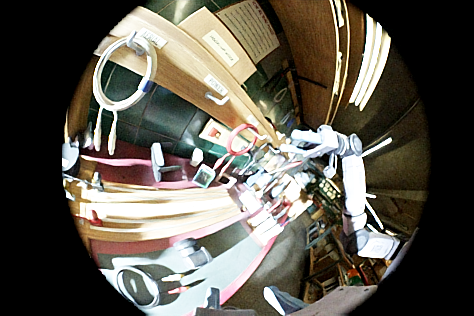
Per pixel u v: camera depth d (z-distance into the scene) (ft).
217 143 1.813
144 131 0.896
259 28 0.715
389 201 3.420
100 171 0.274
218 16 0.402
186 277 0.331
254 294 1.522
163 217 0.614
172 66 0.285
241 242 1.011
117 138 0.610
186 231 0.679
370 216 9.367
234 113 0.737
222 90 0.552
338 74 1.212
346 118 5.460
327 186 16.954
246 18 0.530
